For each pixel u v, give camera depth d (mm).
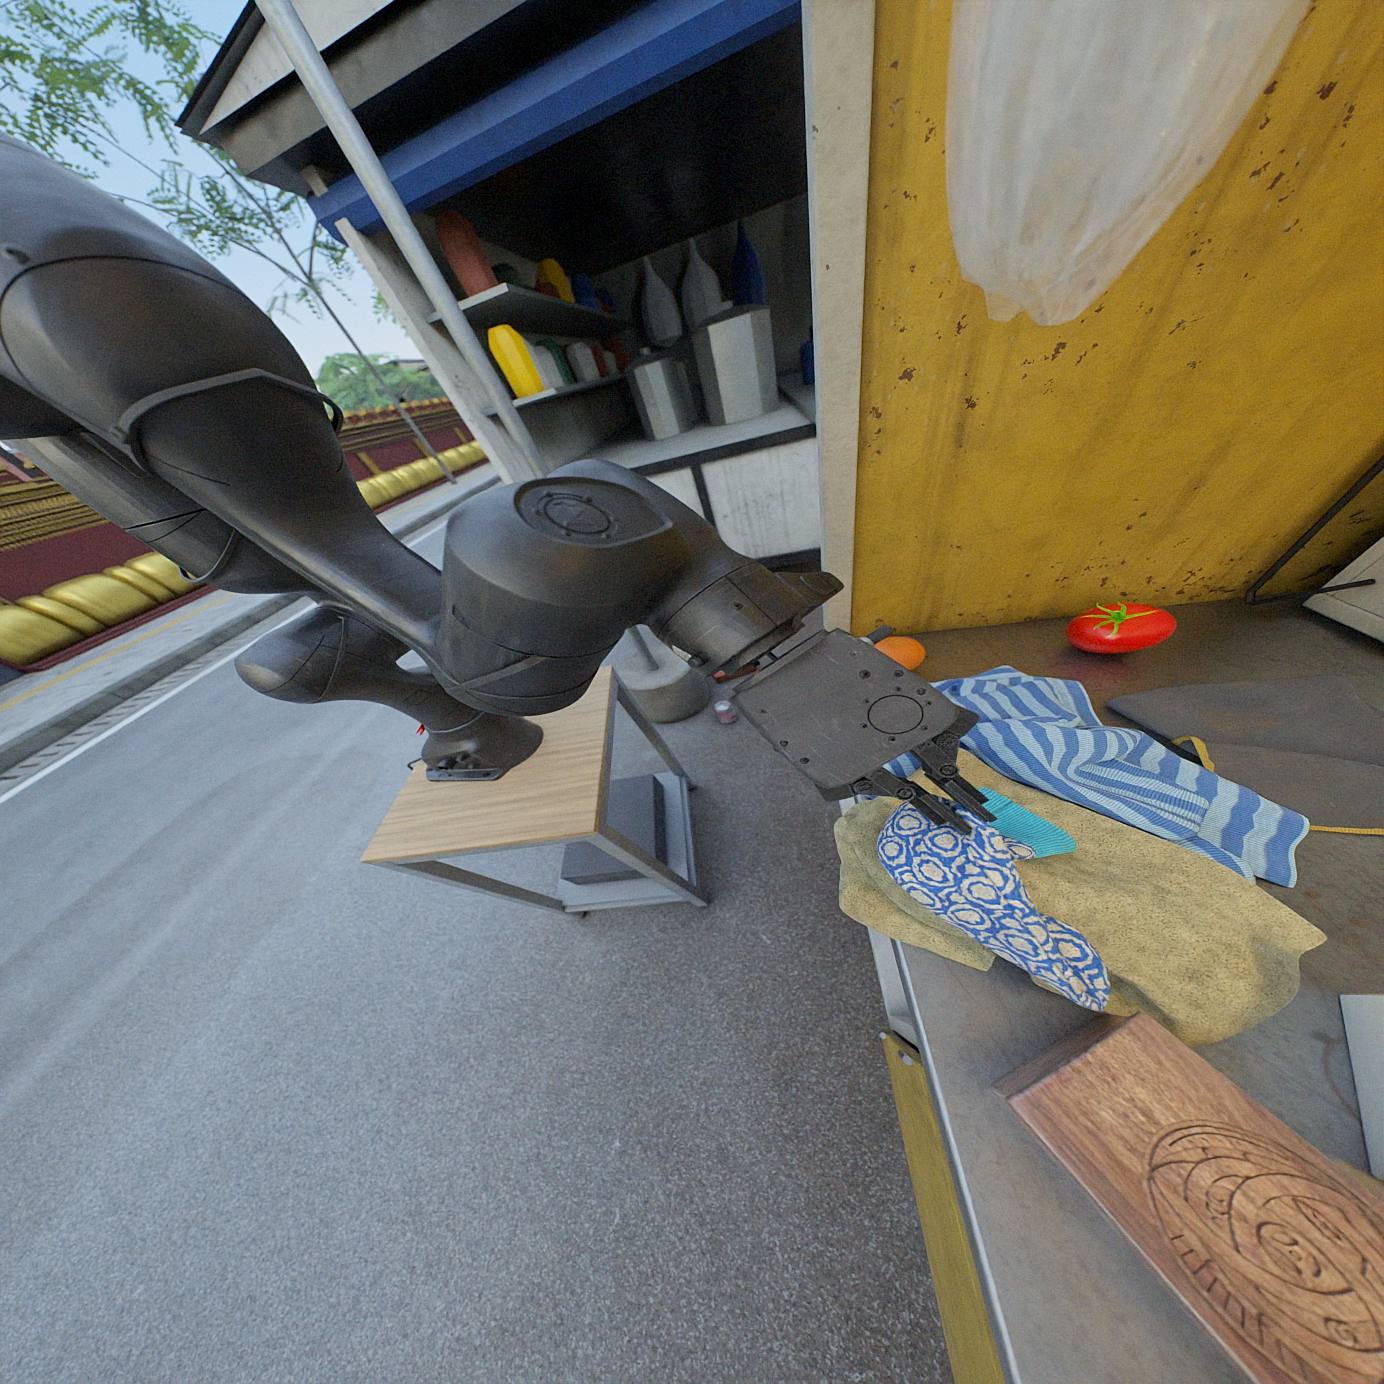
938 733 233
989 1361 248
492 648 196
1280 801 309
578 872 990
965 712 239
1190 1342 171
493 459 1655
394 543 261
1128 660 449
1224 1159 175
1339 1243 155
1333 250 263
